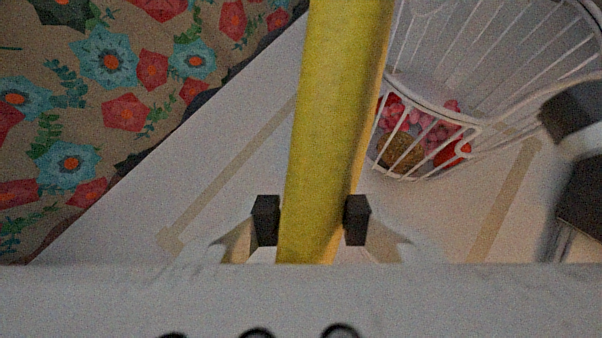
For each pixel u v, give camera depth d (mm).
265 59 606
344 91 60
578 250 415
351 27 55
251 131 529
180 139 528
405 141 390
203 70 523
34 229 436
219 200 472
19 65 295
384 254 82
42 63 307
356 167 105
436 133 461
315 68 59
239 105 556
